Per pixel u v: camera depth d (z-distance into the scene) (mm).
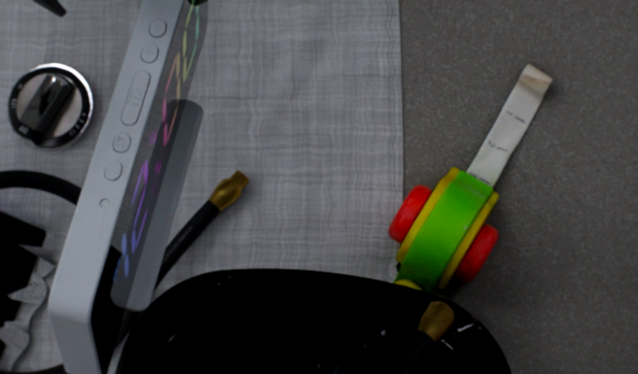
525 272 908
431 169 922
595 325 901
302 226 912
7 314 896
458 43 939
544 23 942
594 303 904
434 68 936
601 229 914
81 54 939
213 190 908
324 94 932
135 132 550
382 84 933
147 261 630
